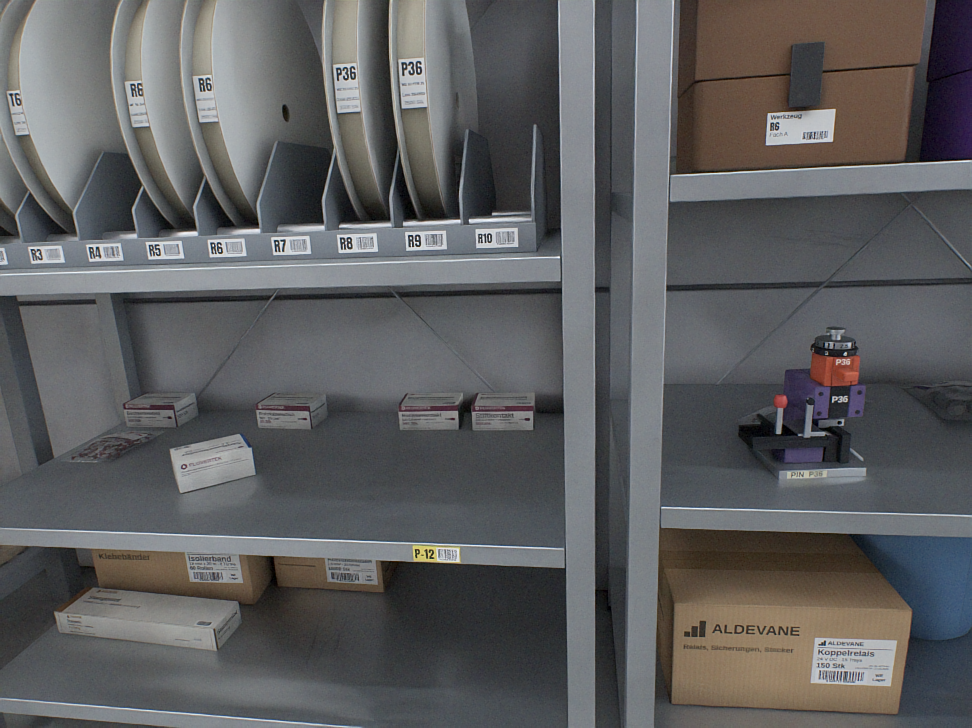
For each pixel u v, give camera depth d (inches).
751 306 46.65
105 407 56.86
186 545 34.38
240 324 52.88
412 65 28.54
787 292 46.04
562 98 25.87
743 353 47.61
